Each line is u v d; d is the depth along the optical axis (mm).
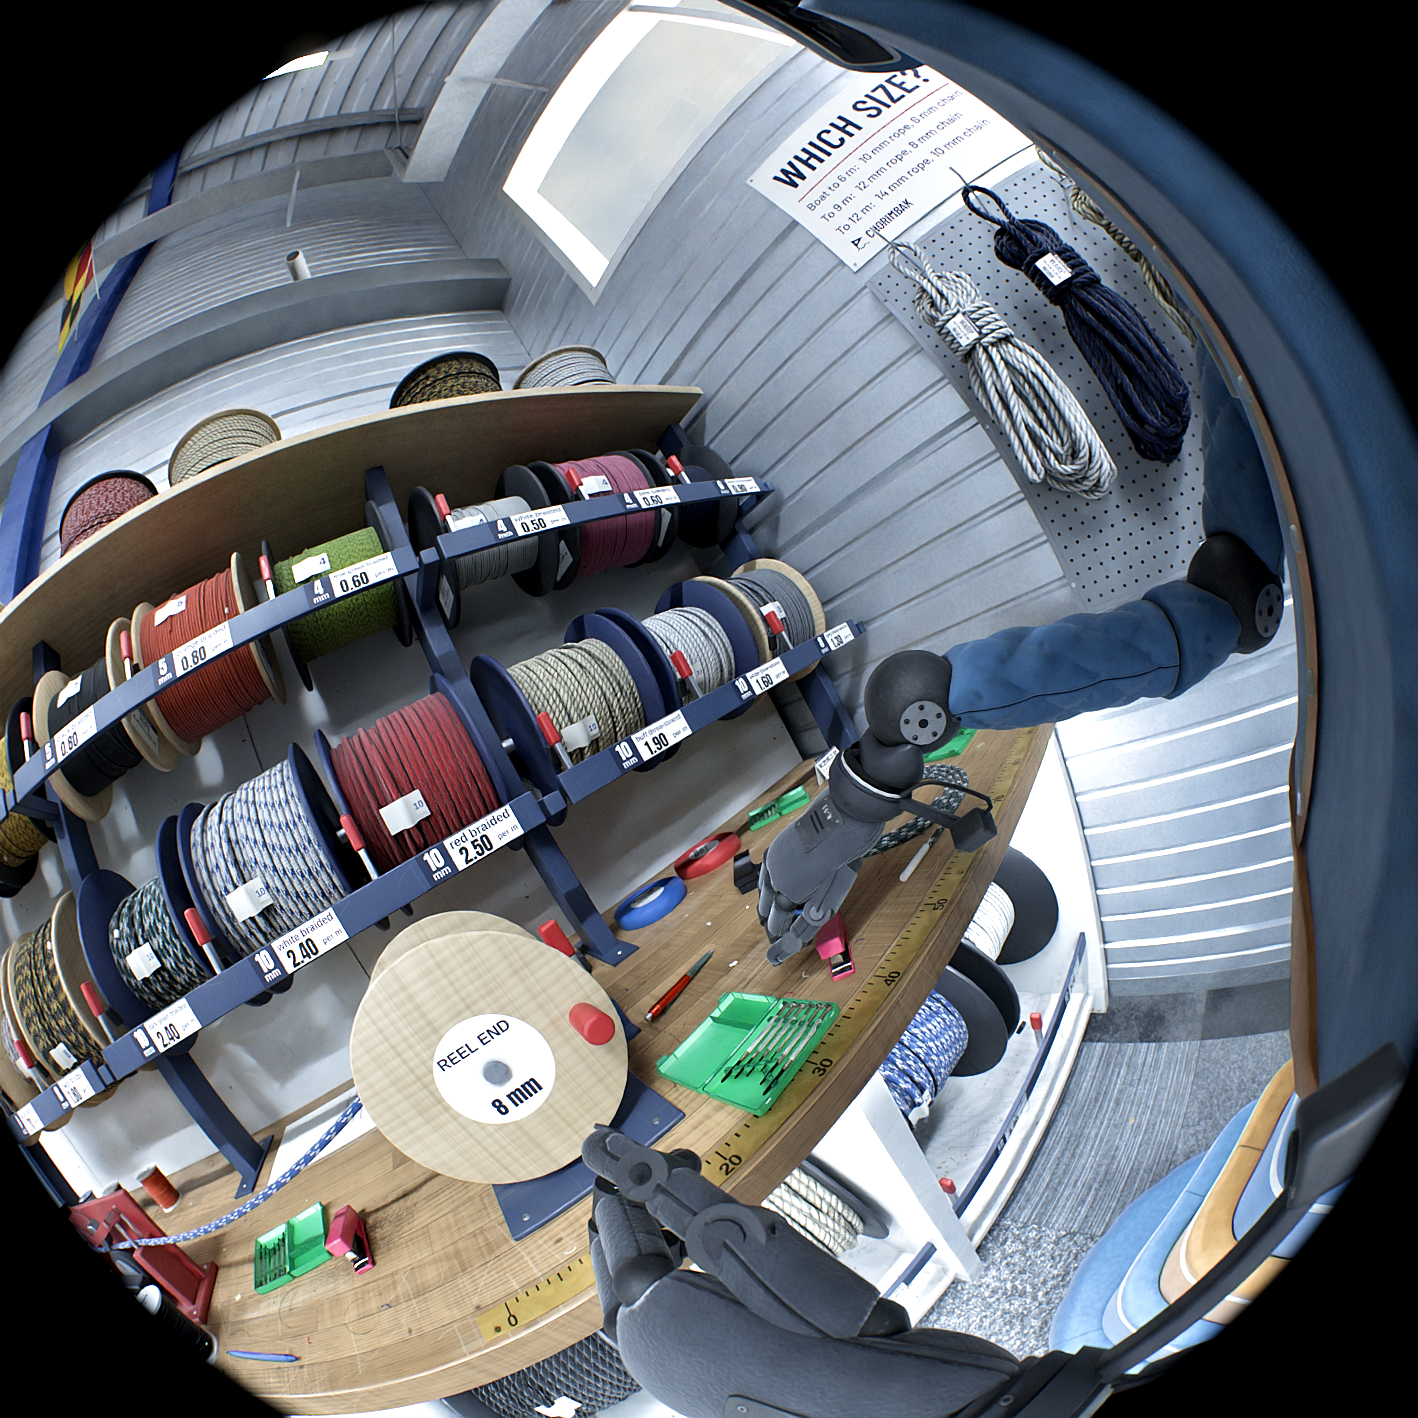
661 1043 433
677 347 1006
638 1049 438
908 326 614
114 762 356
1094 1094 643
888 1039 323
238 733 638
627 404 927
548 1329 131
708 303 874
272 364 846
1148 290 265
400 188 1175
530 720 645
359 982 671
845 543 987
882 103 277
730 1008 437
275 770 500
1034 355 437
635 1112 333
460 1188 286
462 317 1279
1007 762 602
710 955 562
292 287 735
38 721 209
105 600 358
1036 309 438
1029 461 555
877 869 557
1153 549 508
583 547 846
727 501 1065
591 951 762
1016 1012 690
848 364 762
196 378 668
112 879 338
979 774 628
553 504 824
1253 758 473
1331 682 53
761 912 407
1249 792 493
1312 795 72
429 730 597
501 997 292
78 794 297
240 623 415
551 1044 300
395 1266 178
